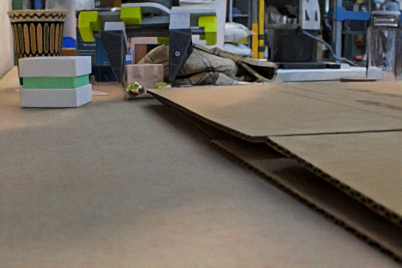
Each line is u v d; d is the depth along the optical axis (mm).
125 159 319
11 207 228
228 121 347
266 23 986
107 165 304
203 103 442
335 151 255
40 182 268
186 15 653
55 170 293
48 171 290
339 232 197
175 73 624
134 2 659
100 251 181
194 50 708
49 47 795
